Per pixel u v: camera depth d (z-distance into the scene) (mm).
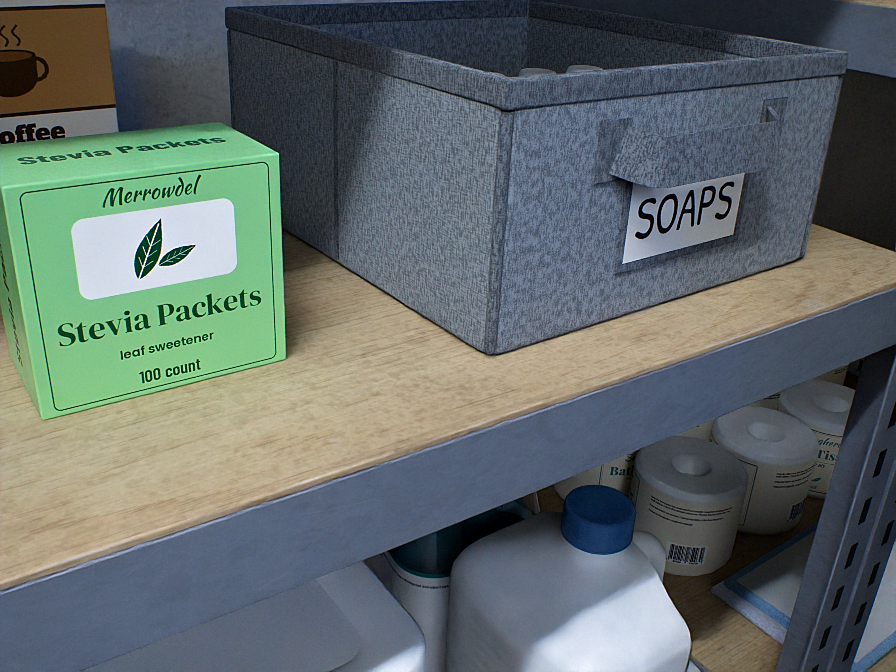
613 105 374
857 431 597
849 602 640
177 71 671
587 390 370
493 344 384
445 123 373
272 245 354
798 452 929
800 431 968
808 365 467
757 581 869
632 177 384
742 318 441
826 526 634
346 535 318
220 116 705
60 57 455
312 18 551
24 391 345
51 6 444
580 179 379
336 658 422
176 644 424
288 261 482
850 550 595
